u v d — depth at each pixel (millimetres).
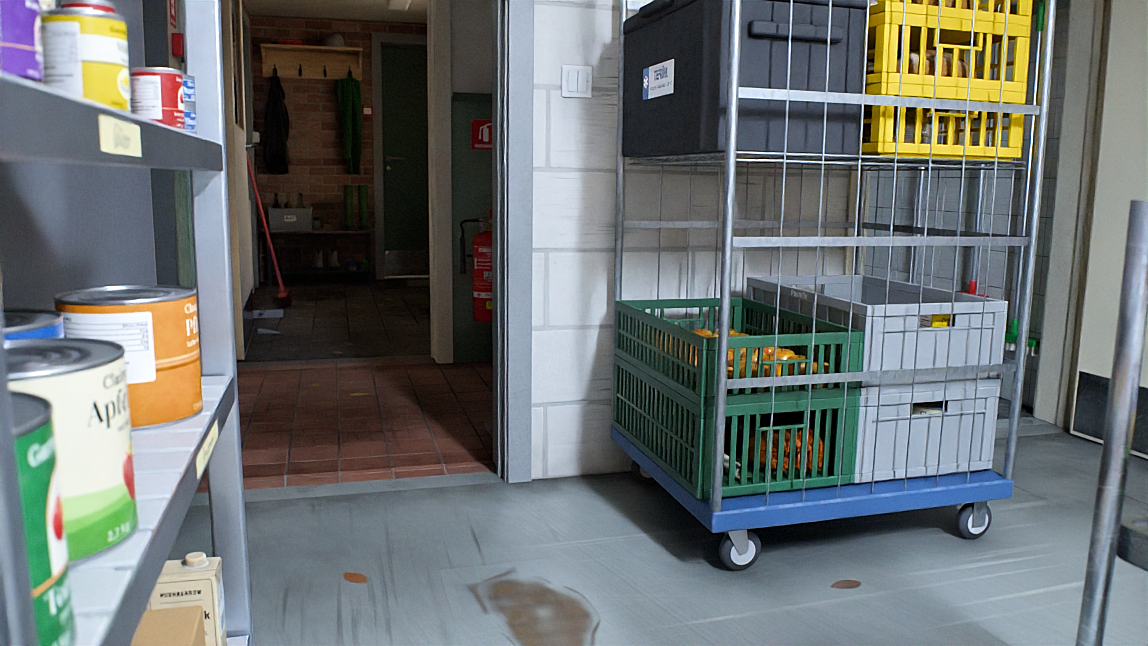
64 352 671
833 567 1959
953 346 2022
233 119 3902
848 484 2016
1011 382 3507
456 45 3900
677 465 2001
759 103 1801
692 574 1920
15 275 1251
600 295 2490
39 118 444
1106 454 813
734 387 1812
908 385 1994
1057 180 3119
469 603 1773
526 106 2326
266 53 6938
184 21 1173
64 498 615
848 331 1869
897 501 1966
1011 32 1921
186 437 951
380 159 7326
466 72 3932
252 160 6676
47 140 456
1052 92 3244
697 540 2105
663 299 2428
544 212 2403
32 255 1319
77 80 671
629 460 2598
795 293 2232
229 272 1245
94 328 941
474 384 3695
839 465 1918
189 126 1053
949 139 1922
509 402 2448
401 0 5844
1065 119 3070
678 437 1988
